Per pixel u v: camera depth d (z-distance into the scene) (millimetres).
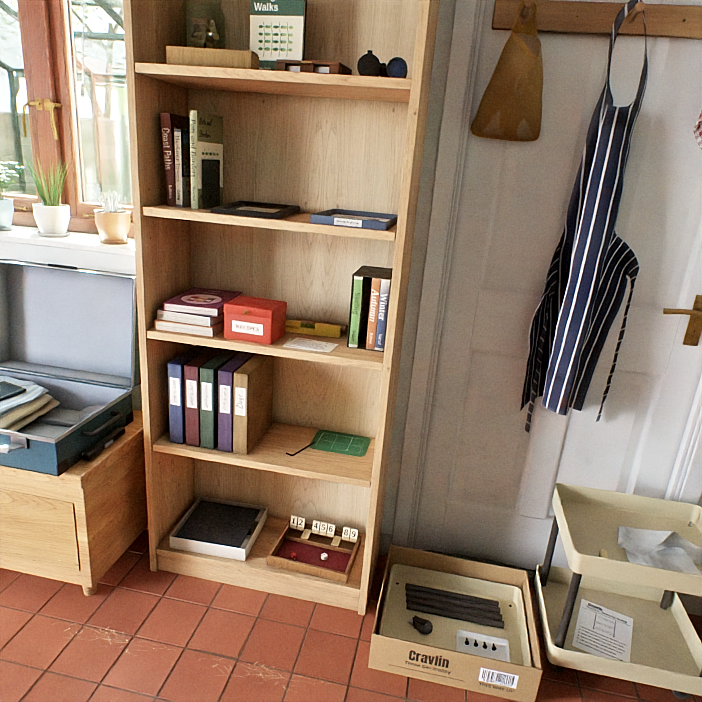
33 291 1892
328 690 1455
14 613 1609
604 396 1676
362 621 1686
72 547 1608
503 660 1574
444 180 1546
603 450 1760
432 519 1948
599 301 1606
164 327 1555
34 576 1751
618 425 1727
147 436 1654
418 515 1954
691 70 1414
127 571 1803
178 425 1660
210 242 1725
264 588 1762
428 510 1940
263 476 1951
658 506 1655
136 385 1823
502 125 1462
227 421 1624
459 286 1685
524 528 1892
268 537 1882
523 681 1445
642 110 1465
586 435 1756
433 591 1788
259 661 1521
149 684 1431
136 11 1316
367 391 1779
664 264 1563
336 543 1841
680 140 1465
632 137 1488
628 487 1787
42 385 1851
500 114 1439
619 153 1410
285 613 1689
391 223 1436
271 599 1738
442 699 1456
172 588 1749
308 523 1972
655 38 1413
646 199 1522
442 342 1748
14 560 1673
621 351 1654
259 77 1291
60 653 1499
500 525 1906
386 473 1815
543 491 1838
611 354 1662
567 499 1702
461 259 1659
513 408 1774
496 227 1622
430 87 1493
